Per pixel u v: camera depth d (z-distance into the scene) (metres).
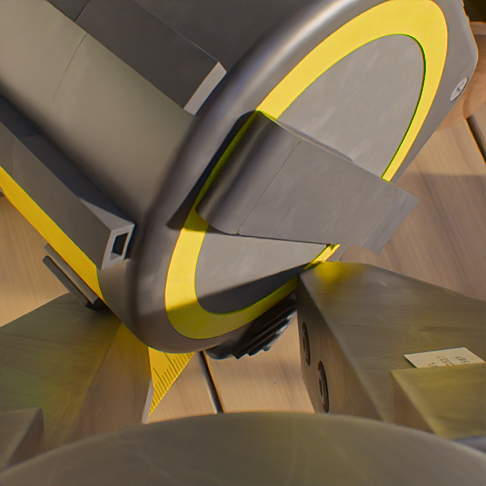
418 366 0.072
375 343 0.080
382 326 0.087
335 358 0.086
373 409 0.065
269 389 0.258
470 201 0.269
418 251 0.266
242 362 0.261
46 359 0.086
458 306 0.093
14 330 0.101
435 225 0.268
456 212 0.269
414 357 0.074
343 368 0.080
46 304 0.115
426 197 0.270
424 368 0.056
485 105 0.277
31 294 0.270
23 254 0.274
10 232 0.276
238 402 0.258
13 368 0.084
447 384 0.052
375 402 0.064
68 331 0.097
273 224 0.081
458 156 0.273
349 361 0.075
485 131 0.275
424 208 0.270
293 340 0.262
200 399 0.259
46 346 0.091
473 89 0.226
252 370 0.260
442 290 0.102
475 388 0.051
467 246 0.266
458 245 0.266
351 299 0.100
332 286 0.109
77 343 0.091
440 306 0.093
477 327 0.083
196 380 0.260
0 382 0.079
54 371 0.081
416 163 0.273
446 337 0.081
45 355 0.087
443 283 0.263
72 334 0.095
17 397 0.074
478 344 0.078
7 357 0.088
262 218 0.077
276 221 0.081
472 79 0.215
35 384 0.077
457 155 0.273
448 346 0.078
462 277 0.263
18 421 0.053
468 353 0.074
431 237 0.267
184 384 0.260
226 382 0.260
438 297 0.098
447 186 0.271
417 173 0.273
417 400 0.050
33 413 0.054
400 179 0.272
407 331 0.084
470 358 0.073
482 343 0.078
